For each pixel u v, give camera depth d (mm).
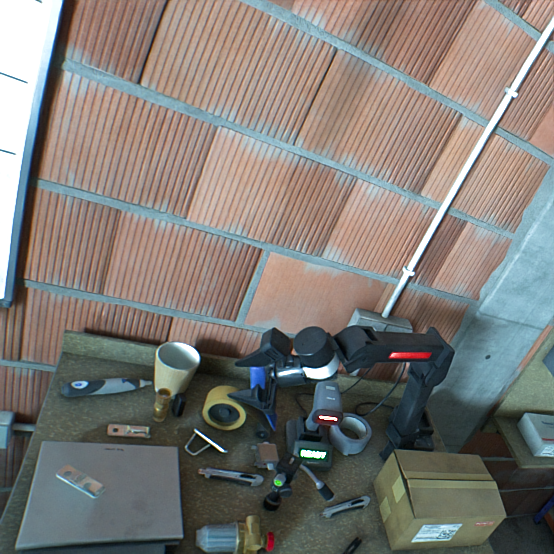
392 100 1045
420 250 1292
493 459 2144
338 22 895
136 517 744
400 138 1107
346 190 1119
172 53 782
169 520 778
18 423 1004
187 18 762
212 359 1153
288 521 975
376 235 1228
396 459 1146
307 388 1354
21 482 696
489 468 2177
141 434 916
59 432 804
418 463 1164
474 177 1262
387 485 1147
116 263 946
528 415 1902
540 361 1830
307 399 1318
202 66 822
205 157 931
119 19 707
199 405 1079
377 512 1135
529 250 1476
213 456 992
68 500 690
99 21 694
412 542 1080
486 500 1183
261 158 981
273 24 841
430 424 1441
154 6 723
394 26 950
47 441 741
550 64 1164
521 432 1898
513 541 2461
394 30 955
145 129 832
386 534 1095
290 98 939
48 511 658
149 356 1061
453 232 1334
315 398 1116
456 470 1216
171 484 837
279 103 934
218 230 1027
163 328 1088
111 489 753
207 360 1148
